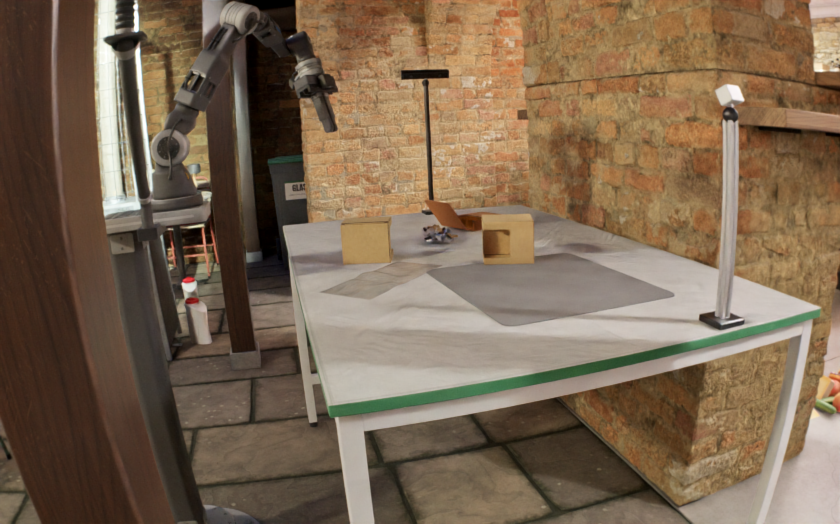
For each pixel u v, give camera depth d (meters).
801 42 1.297
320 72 1.425
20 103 0.371
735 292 1.060
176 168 1.197
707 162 1.351
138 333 1.248
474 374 0.787
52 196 0.397
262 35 1.321
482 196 4.022
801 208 1.424
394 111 3.736
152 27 4.612
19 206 0.391
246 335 2.789
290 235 1.876
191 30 4.724
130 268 1.211
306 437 2.165
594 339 0.881
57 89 0.381
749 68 1.274
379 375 0.798
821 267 1.497
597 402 2.053
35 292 0.410
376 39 3.591
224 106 2.509
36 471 0.441
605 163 1.847
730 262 0.873
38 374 0.425
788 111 1.089
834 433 1.784
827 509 1.381
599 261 1.355
